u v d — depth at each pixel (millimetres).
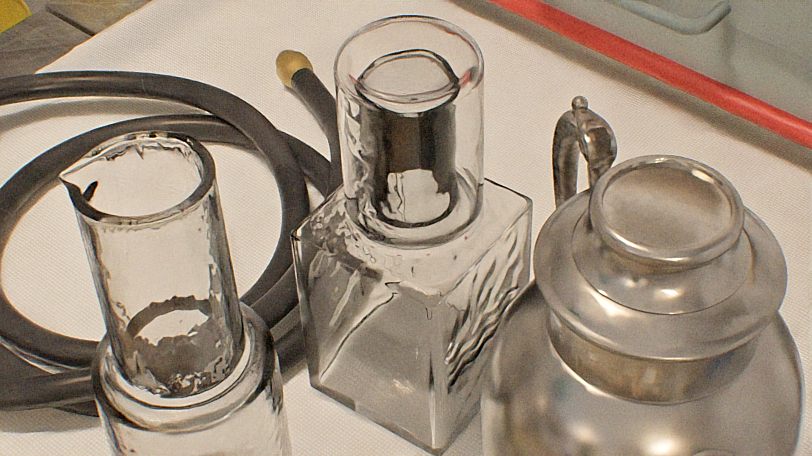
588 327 523
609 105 974
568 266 537
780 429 557
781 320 584
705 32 877
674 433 539
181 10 1063
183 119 944
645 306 519
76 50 1031
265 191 918
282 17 1055
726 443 543
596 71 1000
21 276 869
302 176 895
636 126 955
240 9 1063
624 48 956
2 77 1013
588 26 972
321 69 1009
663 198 526
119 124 941
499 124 962
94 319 842
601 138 584
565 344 547
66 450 774
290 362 799
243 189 921
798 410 569
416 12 1056
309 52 1022
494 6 1059
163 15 1058
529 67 1005
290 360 799
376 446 771
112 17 1062
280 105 982
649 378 529
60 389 762
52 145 954
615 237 513
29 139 959
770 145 941
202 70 1011
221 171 934
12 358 797
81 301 853
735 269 527
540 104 976
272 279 838
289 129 962
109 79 957
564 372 555
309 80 964
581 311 526
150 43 1034
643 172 538
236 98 931
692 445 540
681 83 935
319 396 797
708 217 520
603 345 519
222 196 917
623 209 524
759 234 549
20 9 2092
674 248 507
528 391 563
